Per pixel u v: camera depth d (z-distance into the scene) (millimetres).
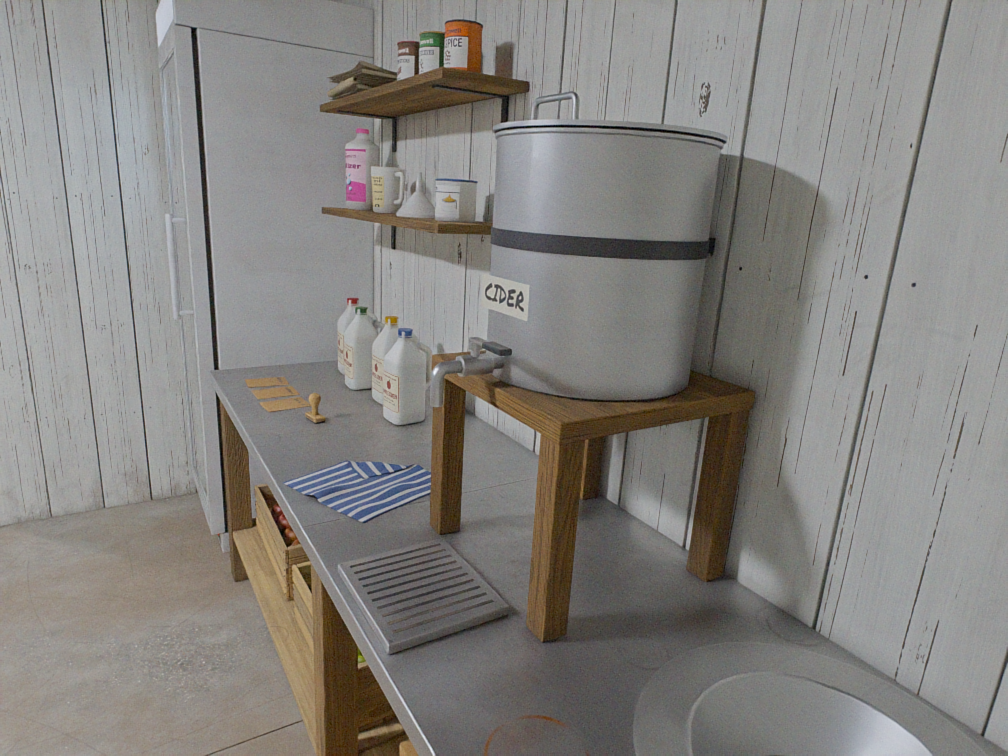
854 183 852
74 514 2649
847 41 842
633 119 1185
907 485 832
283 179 2156
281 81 2076
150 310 2612
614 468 1325
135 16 2341
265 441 1548
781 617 987
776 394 983
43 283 2406
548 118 1405
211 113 1997
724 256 1040
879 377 850
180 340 2699
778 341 971
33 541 2439
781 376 972
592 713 780
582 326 872
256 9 1988
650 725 672
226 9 1947
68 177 2361
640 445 1251
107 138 2392
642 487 1257
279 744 1616
